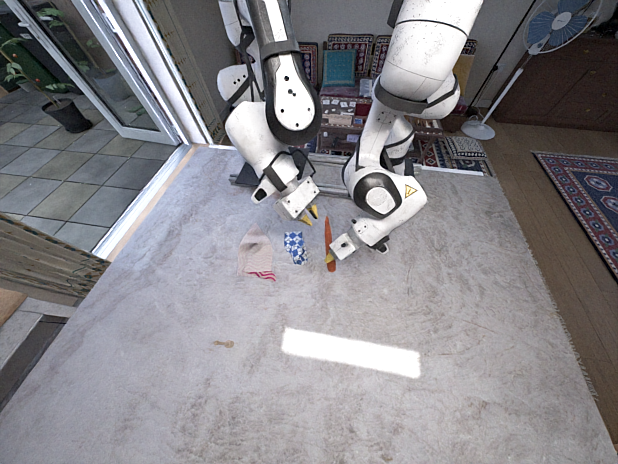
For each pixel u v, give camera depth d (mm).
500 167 2114
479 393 526
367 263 727
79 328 620
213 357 576
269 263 721
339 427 494
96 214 1832
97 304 658
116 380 549
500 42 2232
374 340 595
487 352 575
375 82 616
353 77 2372
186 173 992
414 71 298
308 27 2391
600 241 1616
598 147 2285
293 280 696
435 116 602
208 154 1070
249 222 829
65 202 1916
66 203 1909
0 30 2449
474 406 512
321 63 2671
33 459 466
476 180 946
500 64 2380
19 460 465
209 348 588
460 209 855
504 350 577
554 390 527
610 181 1978
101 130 2569
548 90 2175
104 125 2631
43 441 483
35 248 1081
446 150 2259
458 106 2217
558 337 593
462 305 646
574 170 2067
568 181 1983
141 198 1915
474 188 919
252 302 658
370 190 406
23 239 1001
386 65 329
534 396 521
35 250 1050
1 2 2435
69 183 2055
